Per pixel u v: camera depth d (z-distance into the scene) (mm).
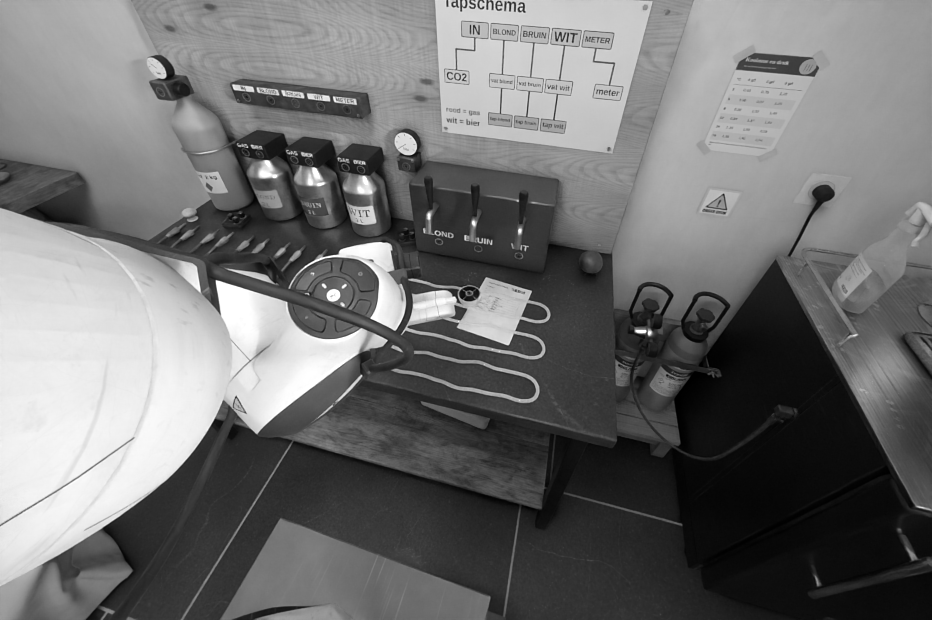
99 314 100
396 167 1038
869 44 695
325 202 1052
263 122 1044
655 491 1313
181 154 1288
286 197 1094
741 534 906
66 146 1399
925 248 910
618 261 1149
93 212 1638
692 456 1082
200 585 1088
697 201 967
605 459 1388
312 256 1014
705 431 1168
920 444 600
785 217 941
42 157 1474
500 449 1196
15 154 1502
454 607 503
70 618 978
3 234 89
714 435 1110
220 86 1001
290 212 1125
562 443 1427
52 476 87
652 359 1180
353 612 497
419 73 857
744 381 1007
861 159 819
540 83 808
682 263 1100
